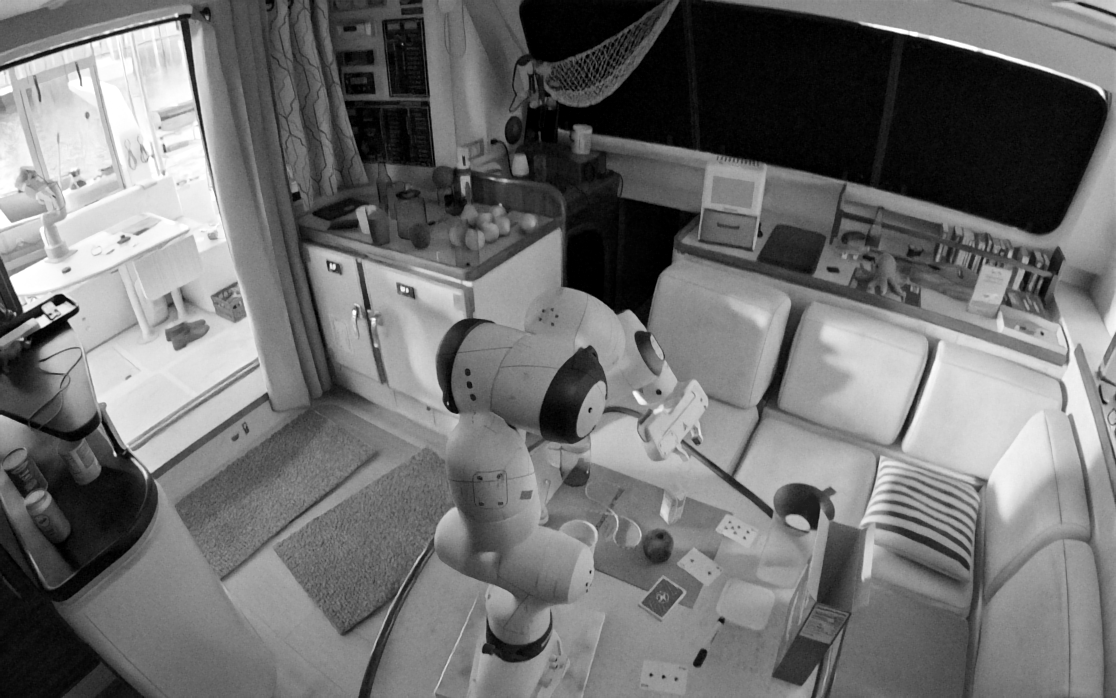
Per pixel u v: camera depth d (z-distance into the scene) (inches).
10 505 42.17
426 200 102.40
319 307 99.45
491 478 25.88
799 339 76.28
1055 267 72.95
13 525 40.04
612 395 40.79
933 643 49.91
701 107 96.51
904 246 92.17
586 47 97.89
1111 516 40.50
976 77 65.39
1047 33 51.65
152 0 62.63
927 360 74.43
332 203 104.18
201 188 194.01
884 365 70.69
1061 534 44.34
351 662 68.70
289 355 98.54
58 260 110.17
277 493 92.48
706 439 78.46
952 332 70.48
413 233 82.90
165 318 141.15
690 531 52.36
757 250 89.01
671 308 83.54
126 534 40.83
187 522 86.02
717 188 84.55
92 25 56.93
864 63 74.16
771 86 86.03
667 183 113.17
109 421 46.87
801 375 77.31
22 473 41.41
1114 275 66.21
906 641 50.58
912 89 72.91
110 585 39.41
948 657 48.30
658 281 84.88
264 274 89.61
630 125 107.84
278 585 77.94
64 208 108.11
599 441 62.86
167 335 131.86
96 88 124.65
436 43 86.68
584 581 32.24
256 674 58.18
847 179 91.92
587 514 54.42
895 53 70.14
